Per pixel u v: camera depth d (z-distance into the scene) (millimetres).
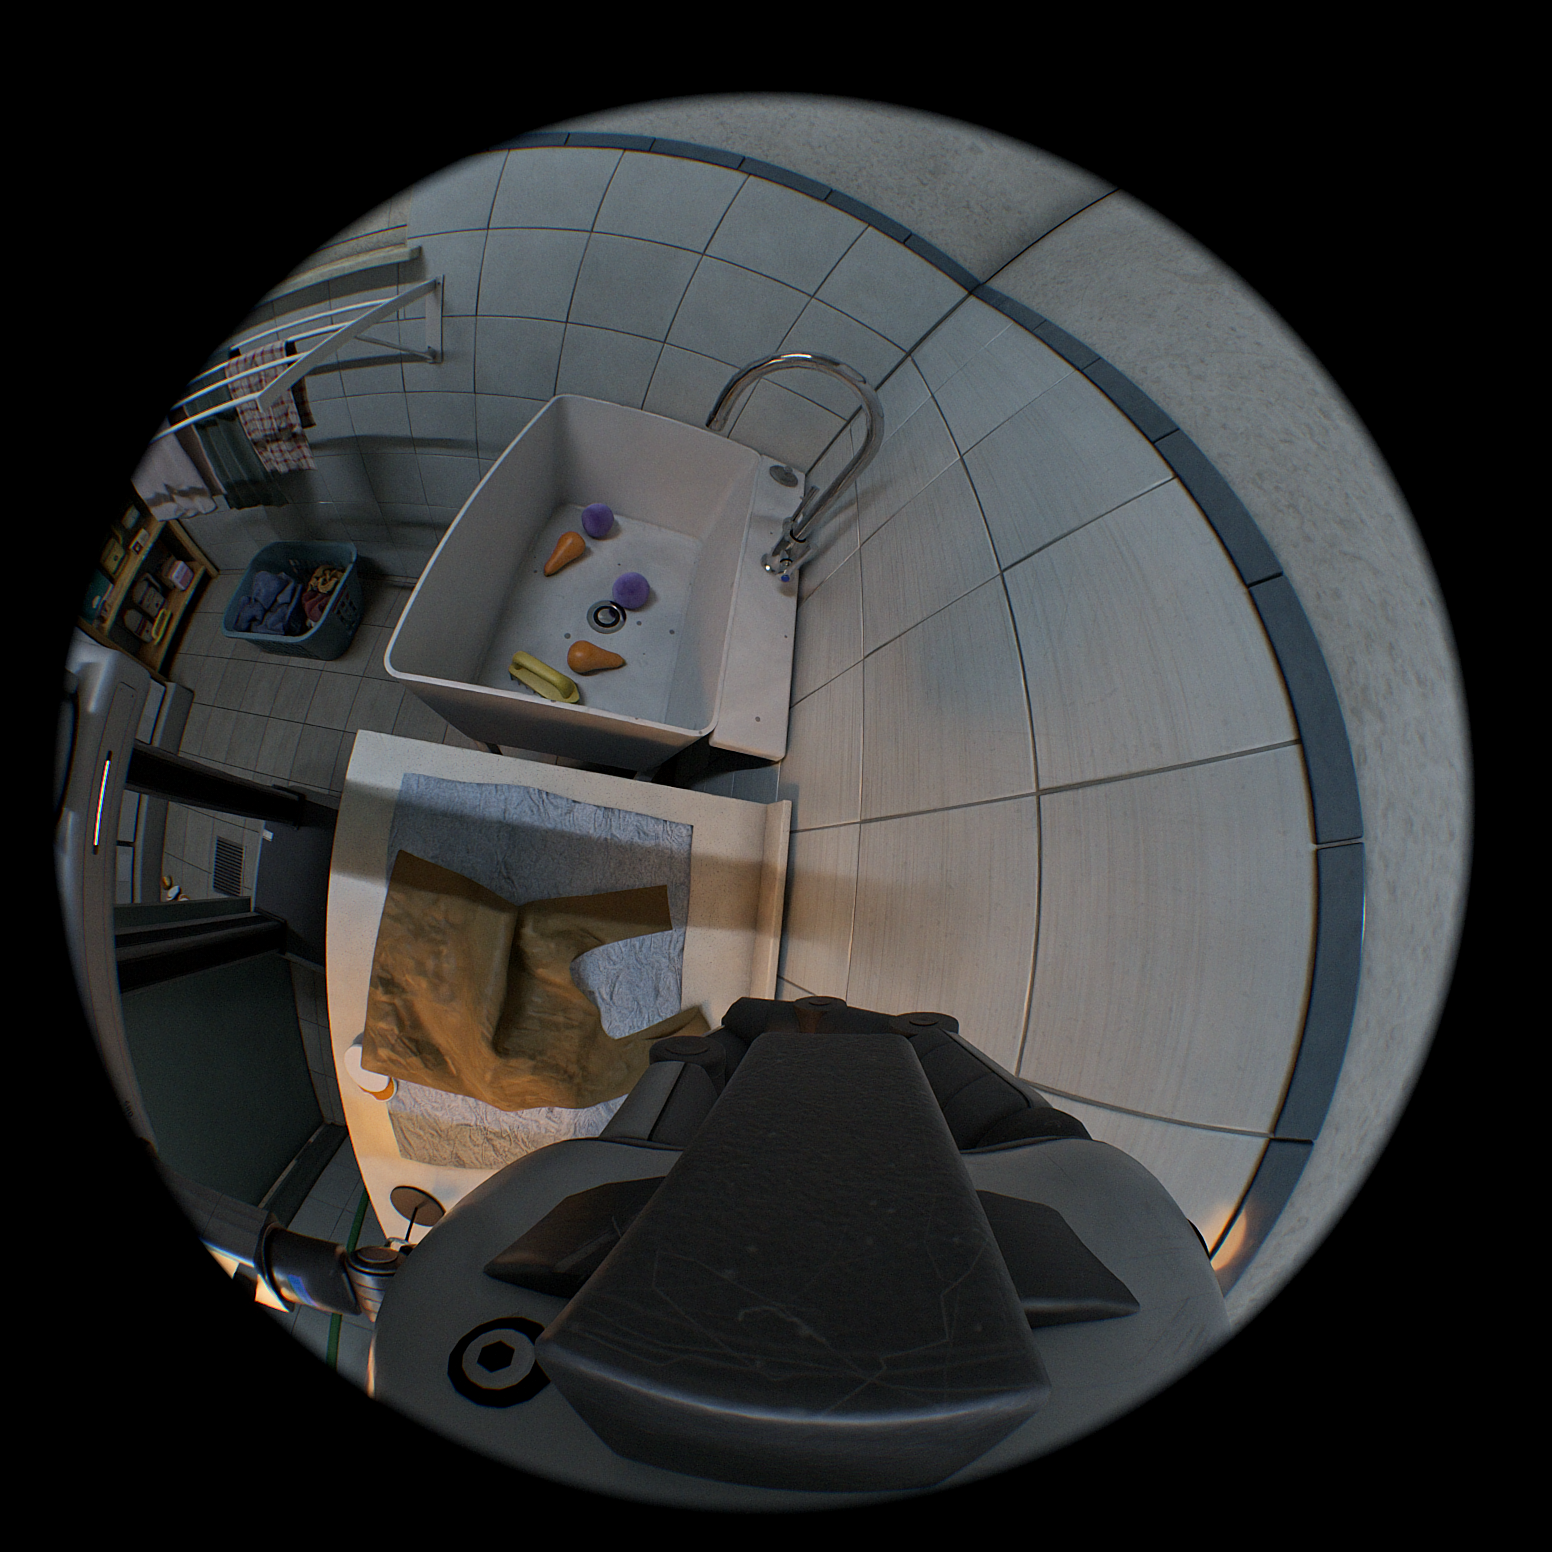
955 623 326
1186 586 134
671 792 501
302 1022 628
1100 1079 148
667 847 488
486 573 553
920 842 335
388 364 249
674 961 470
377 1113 254
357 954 294
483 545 498
